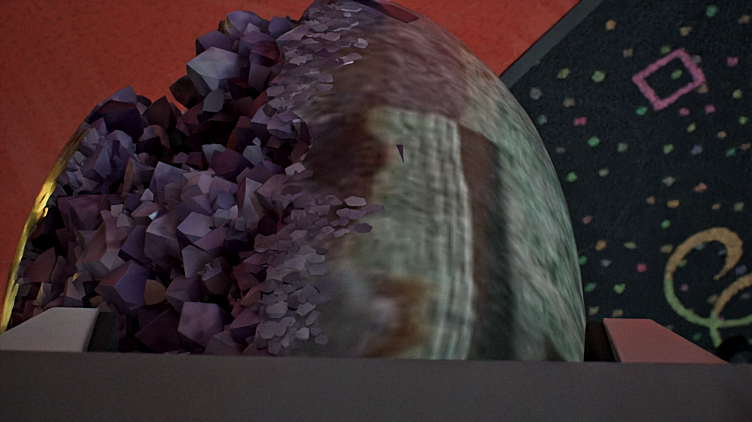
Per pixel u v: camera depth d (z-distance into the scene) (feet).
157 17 1.687
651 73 5.227
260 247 0.765
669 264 5.736
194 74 0.929
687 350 0.718
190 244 0.816
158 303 0.824
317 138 0.826
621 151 5.392
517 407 0.484
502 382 0.499
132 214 0.849
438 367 0.507
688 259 5.739
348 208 0.780
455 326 0.733
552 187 0.903
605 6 5.041
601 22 5.073
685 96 5.308
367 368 0.506
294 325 0.724
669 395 0.493
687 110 5.344
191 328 0.756
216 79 0.927
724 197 5.600
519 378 0.502
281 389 0.491
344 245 0.757
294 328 0.723
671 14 5.106
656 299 5.824
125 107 0.973
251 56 0.919
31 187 1.781
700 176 5.523
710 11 5.127
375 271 0.746
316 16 0.925
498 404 0.486
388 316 0.727
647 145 5.399
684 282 5.802
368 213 0.777
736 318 5.962
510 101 0.943
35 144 1.749
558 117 5.260
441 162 0.828
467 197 0.815
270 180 0.807
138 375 0.497
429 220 0.784
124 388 0.489
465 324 0.737
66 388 0.487
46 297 0.874
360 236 0.763
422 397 0.489
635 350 0.717
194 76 0.930
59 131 1.746
